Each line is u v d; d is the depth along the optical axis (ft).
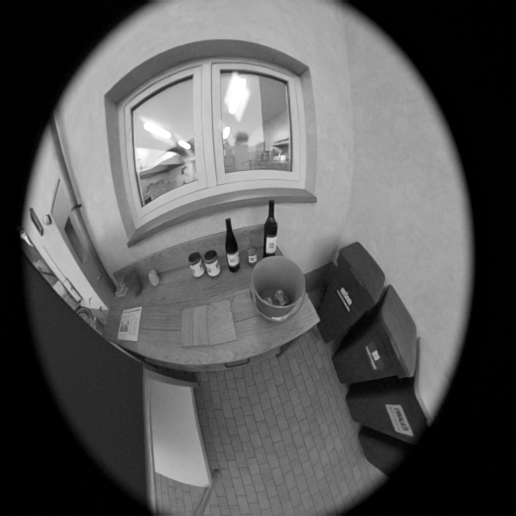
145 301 1.535
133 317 1.189
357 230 2.469
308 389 1.969
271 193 2.090
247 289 1.790
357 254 1.848
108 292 1.565
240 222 2.200
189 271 2.126
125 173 0.941
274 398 2.046
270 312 1.122
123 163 0.769
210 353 1.112
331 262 4.130
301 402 1.696
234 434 1.085
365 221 2.007
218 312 1.513
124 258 1.590
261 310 1.251
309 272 3.863
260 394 2.217
